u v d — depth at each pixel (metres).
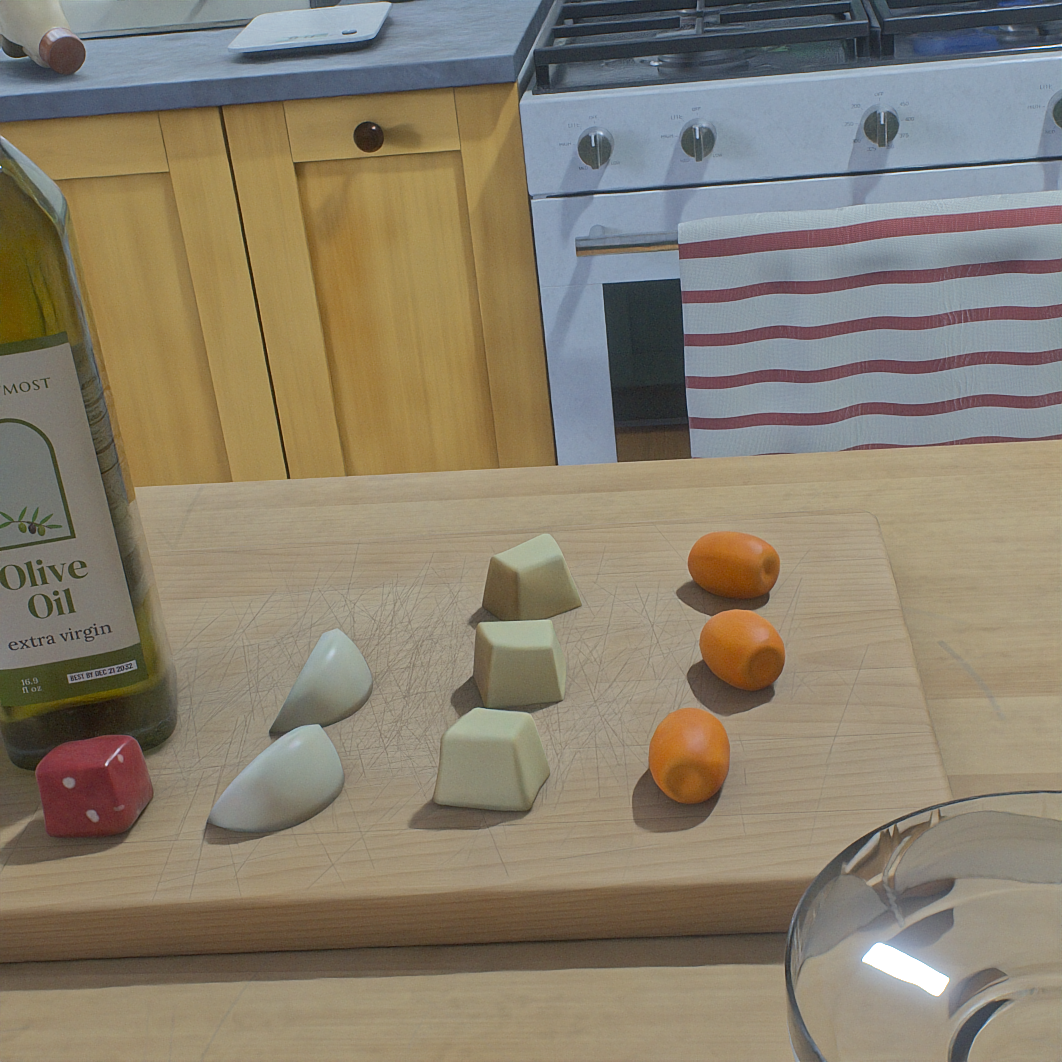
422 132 1.880
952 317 1.789
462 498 0.829
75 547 0.567
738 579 0.656
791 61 1.821
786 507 0.784
